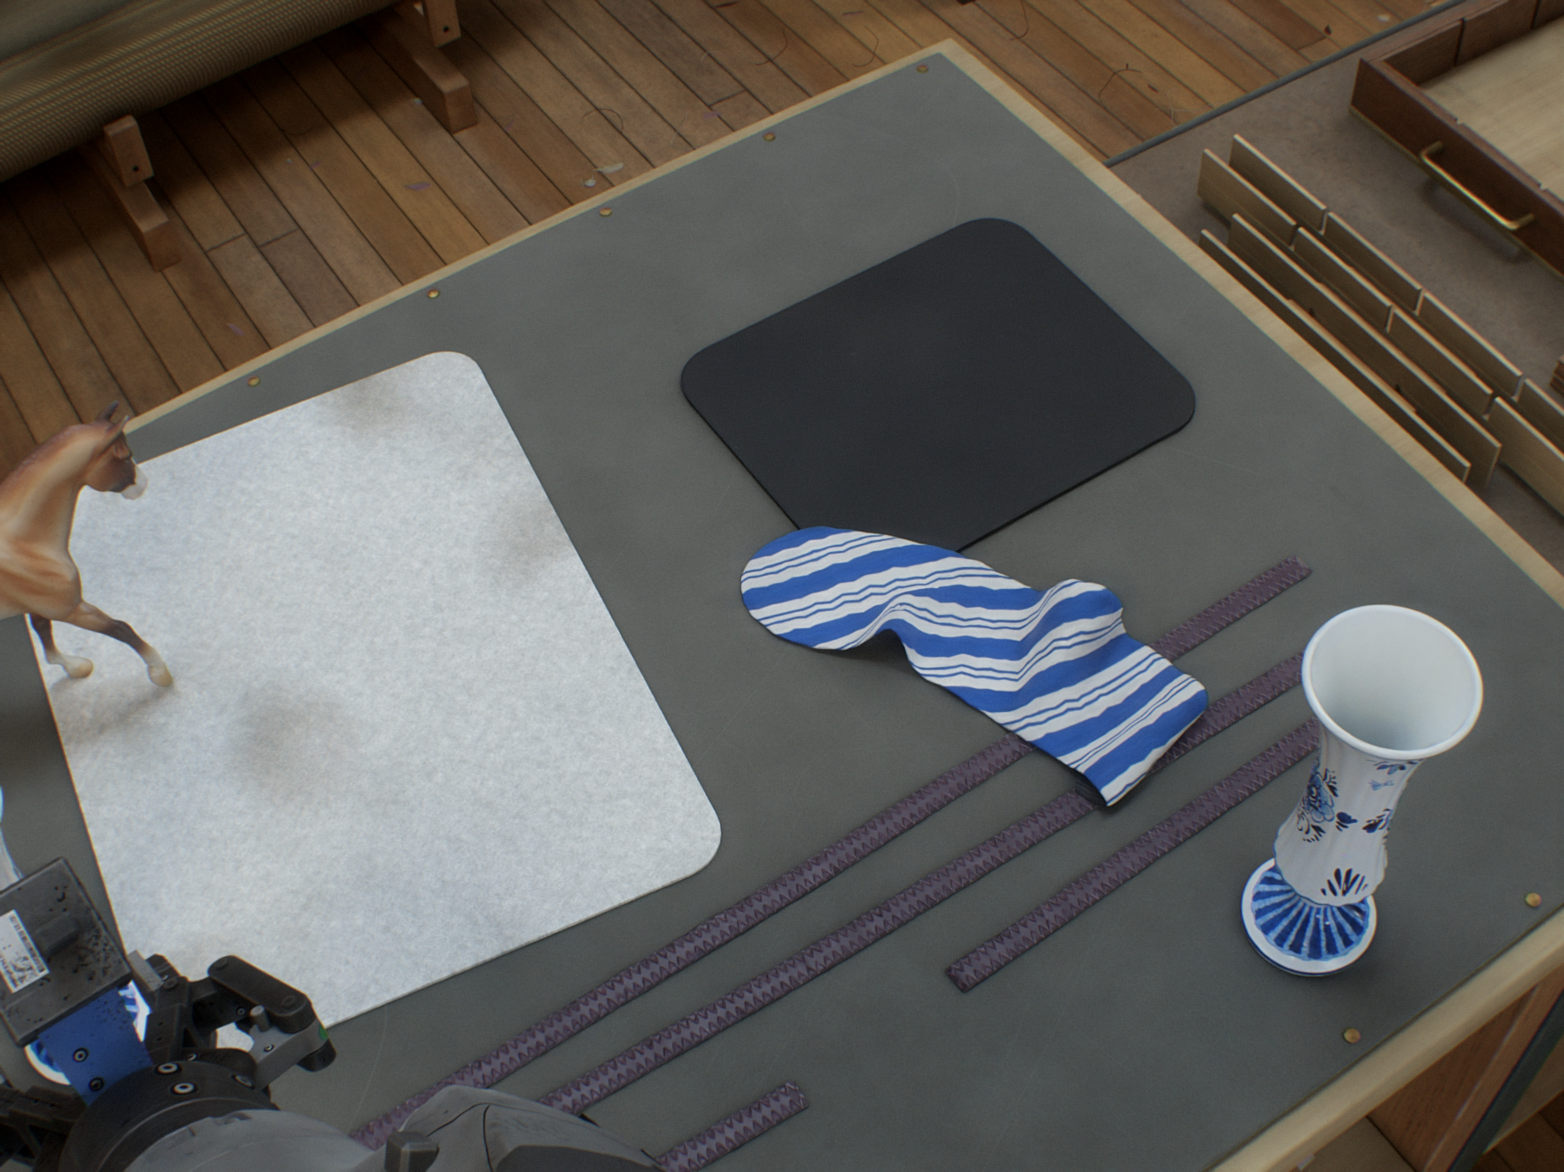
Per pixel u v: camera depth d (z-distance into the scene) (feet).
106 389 7.688
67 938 1.863
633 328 3.675
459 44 8.833
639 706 3.184
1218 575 3.298
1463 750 3.082
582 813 3.075
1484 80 4.827
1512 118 4.740
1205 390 3.536
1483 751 3.079
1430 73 4.807
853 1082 2.811
